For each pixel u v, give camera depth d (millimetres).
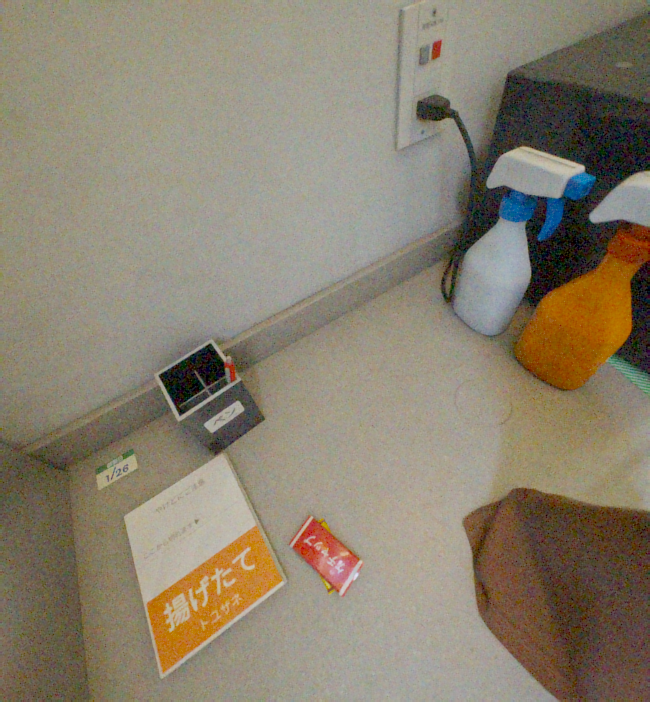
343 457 400
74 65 226
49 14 207
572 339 355
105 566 366
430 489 366
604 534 209
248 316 452
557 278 431
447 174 470
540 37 402
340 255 466
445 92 377
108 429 436
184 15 237
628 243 278
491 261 399
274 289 444
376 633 302
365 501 368
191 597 325
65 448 419
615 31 389
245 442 429
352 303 527
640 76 310
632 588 191
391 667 287
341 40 297
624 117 301
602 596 214
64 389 381
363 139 370
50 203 267
